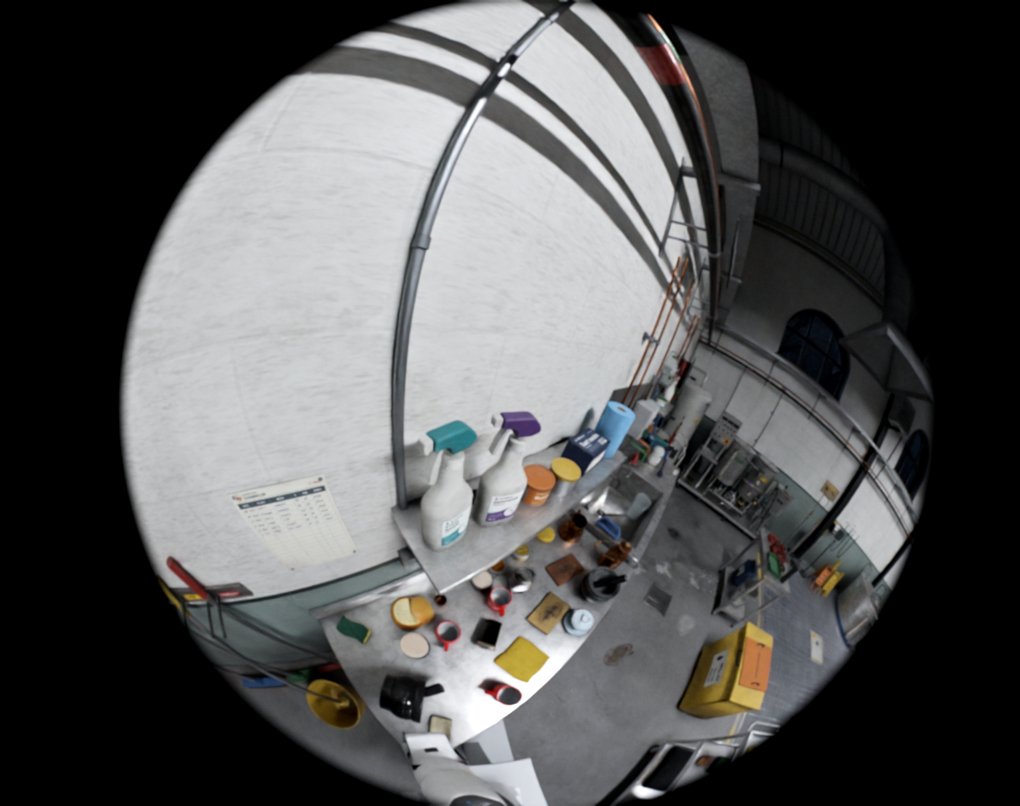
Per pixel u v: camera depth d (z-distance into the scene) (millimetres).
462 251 281
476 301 347
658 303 935
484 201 250
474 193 233
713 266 638
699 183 264
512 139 197
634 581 1687
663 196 519
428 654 426
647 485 1705
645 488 1719
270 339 152
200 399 81
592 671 888
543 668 470
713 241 471
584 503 1508
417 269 236
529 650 526
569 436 928
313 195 103
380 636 413
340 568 381
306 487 259
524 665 467
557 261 411
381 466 369
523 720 504
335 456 289
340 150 85
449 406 422
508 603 631
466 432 304
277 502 217
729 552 2088
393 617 472
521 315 429
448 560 373
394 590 571
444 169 173
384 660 340
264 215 71
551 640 582
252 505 174
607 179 350
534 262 377
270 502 205
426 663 392
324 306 191
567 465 649
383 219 183
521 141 206
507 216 289
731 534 2431
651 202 497
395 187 165
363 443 322
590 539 1089
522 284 389
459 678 378
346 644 321
